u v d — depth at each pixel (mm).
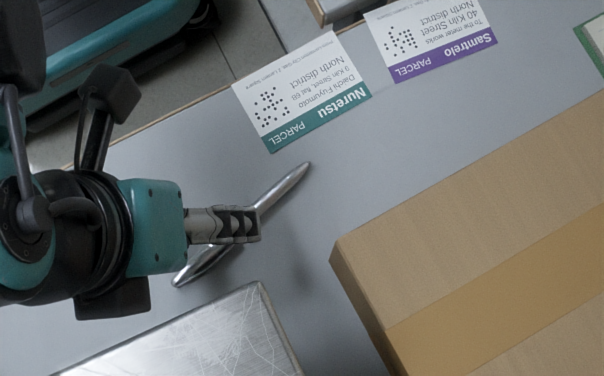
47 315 648
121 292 455
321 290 654
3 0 349
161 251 450
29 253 347
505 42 691
